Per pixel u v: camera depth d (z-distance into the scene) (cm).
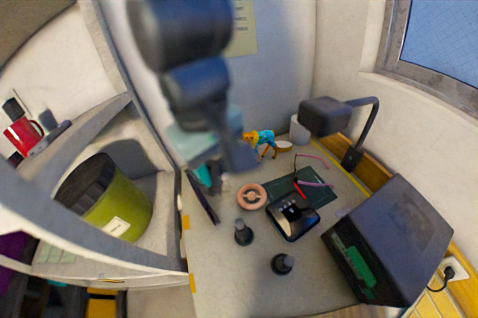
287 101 52.4
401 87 19.0
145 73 31.8
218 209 39.2
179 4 5.3
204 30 7.3
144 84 33.6
